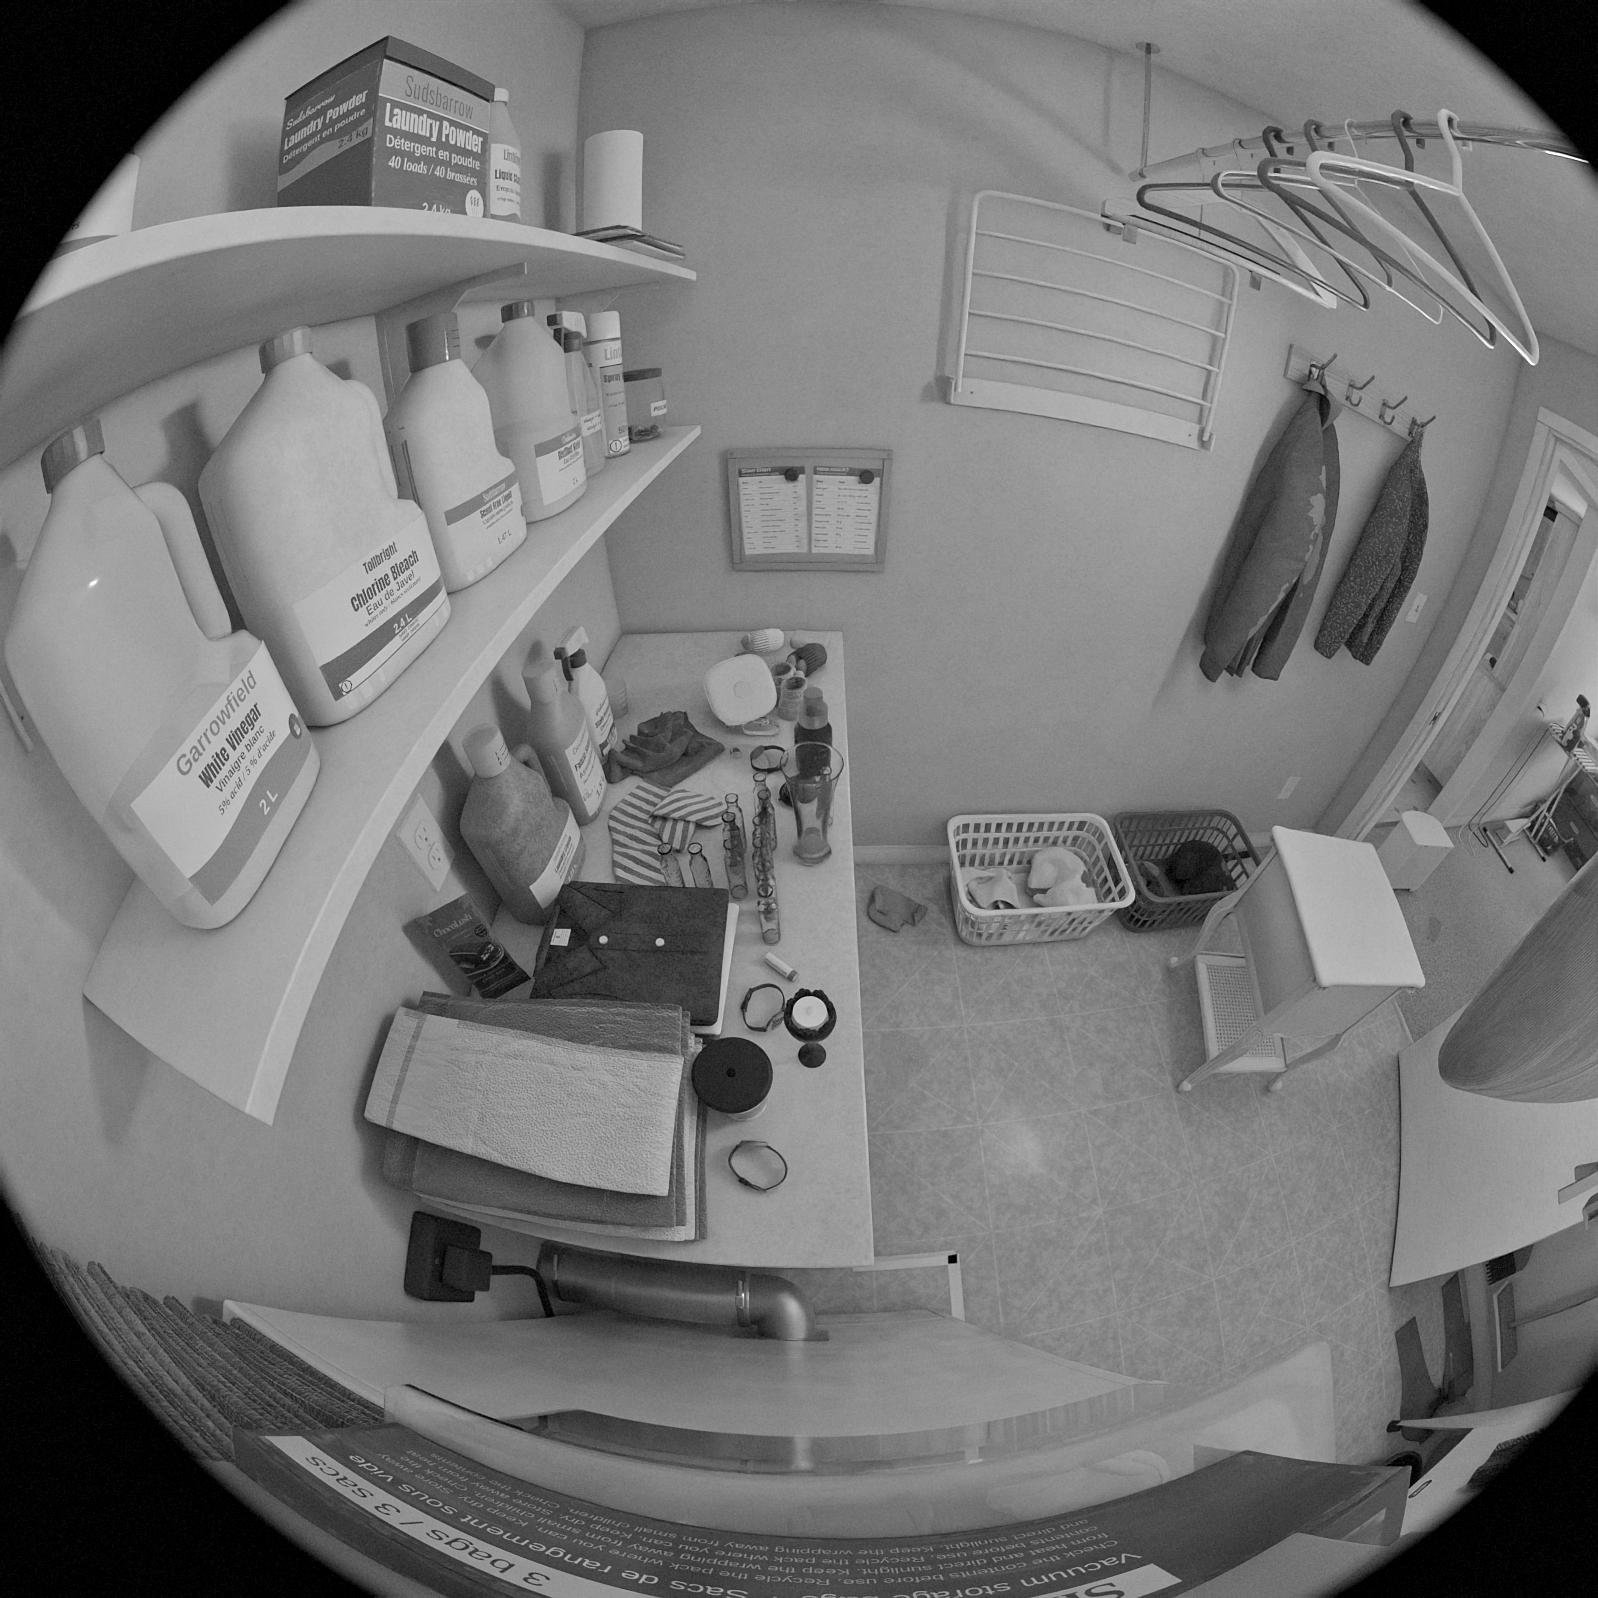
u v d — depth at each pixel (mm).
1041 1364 359
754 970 734
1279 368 884
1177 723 1624
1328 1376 584
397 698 323
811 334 914
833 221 752
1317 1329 724
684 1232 422
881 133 617
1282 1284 875
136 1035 112
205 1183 160
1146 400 989
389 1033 446
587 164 512
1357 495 1072
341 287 200
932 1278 1021
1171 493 1136
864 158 657
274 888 202
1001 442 1076
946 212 738
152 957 147
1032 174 665
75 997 97
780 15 398
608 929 676
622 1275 675
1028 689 1526
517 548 515
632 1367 360
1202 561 1254
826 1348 554
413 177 180
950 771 1723
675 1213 402
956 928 1820
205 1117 190
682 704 1142
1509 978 182
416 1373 166
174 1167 136
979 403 1009
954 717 1584
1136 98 493
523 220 533
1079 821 1911
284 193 111
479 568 449
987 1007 1616
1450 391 781
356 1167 355
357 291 230
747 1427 233
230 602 272
